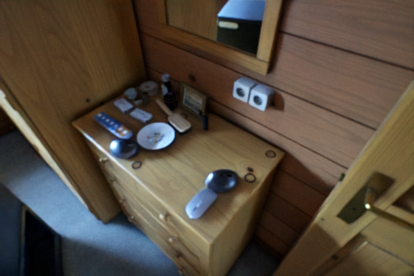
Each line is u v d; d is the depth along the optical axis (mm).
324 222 733
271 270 1385
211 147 900
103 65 1028
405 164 480
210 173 817
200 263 914
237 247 1189
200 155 873
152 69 1201
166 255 1388
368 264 740
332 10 550
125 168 833
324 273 938
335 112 685
